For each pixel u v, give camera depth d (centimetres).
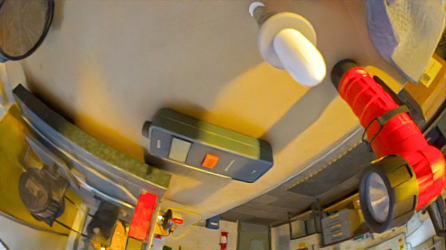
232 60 14.3
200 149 18.0
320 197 237.1
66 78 16.0
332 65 13.5
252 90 16.2
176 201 39.5
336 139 20.1
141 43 13.4
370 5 8.2
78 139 18.9
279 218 318.4
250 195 32.6
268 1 10.7
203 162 19.1
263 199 238.5
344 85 11.8
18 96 13.0
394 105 7.4
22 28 5.7
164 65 14.9
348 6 9.7
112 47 13.5
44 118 16.1
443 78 45.0
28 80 15.9
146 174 22.6
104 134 23.1
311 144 20.9
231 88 16.2
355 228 161.8
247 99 16.9
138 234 19.0
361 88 9.8
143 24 12.2
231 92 16.5
